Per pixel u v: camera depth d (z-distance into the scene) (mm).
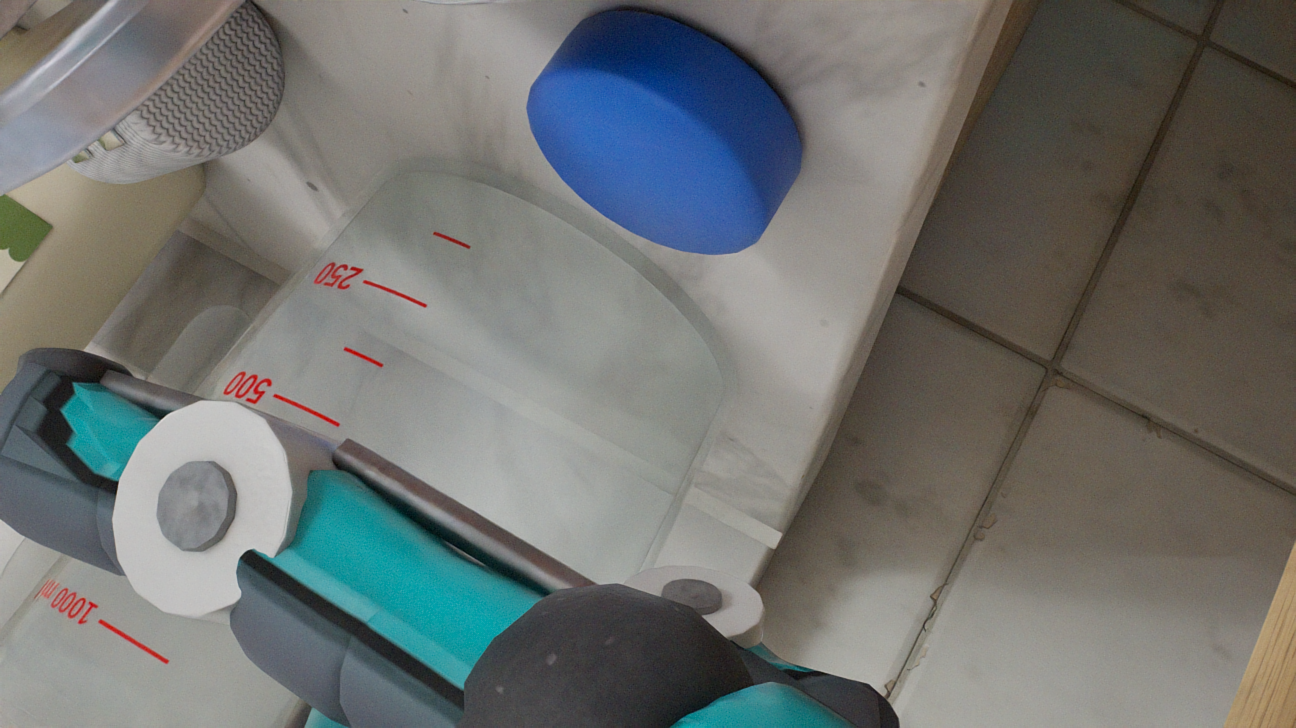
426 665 66
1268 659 286
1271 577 441
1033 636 432
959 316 473
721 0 224
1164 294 479
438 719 65
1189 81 513
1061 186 494
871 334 333
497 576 70
